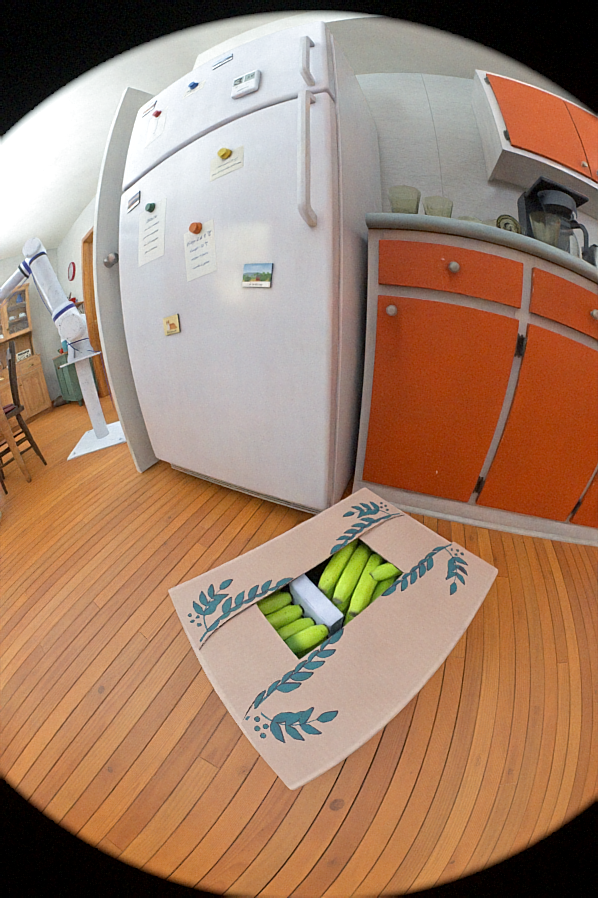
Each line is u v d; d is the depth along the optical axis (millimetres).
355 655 270
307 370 496
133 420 918
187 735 245
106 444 1266
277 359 507
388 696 212
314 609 359
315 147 227
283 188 300
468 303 471
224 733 268
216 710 310
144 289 531
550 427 496
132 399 889
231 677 240
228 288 458
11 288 469
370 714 194
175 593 348
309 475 634
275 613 382
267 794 157
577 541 574
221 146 247
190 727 263
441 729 253
